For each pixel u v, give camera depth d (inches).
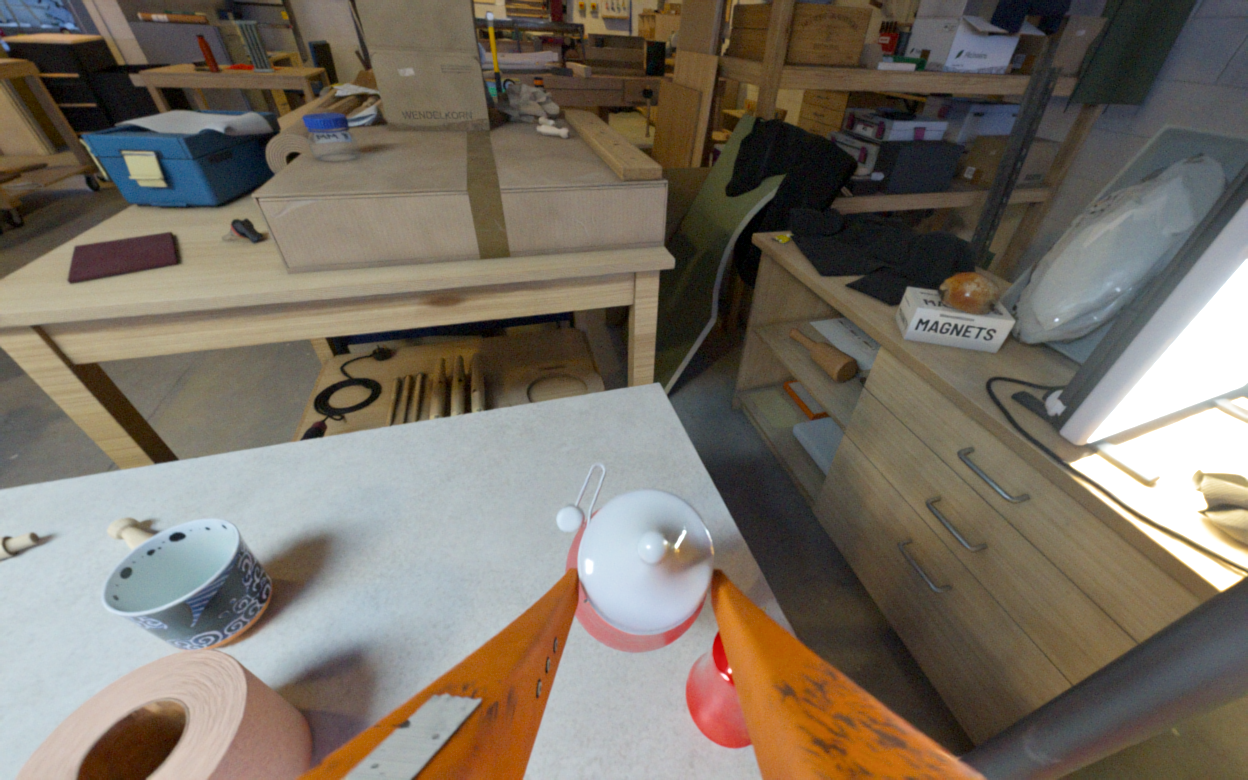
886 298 42.42
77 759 10.15
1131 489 25.63
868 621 47.01
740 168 67.40
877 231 51.67
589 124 41.59
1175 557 22.36
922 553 38.60
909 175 82.10
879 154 82.90
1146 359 23.32
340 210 26.12
